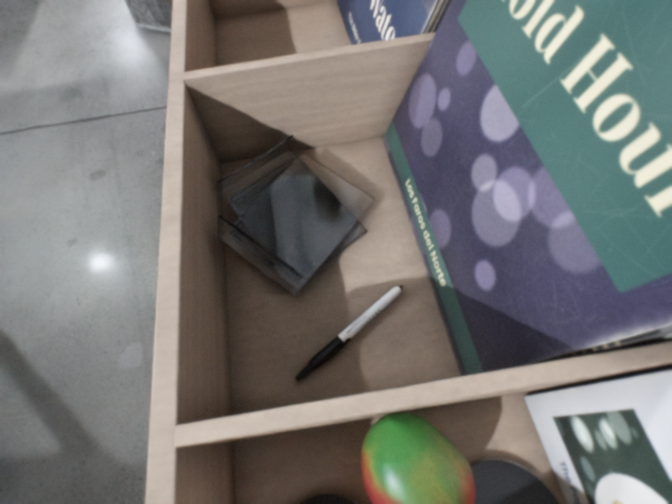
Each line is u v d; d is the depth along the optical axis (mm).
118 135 1383
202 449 267
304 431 344
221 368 347
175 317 266
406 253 424
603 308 221
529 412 339
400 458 251
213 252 389
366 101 449
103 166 1314
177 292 275
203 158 414
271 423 225
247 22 661
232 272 427
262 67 387
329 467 329
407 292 401
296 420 224
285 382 366
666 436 234
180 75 396
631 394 254
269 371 372
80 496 839
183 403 247
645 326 199
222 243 436
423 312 390
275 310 402
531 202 269
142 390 939
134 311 1043
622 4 205
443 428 338
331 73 406
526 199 273
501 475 312
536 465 320
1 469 876
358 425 343
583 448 289
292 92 421
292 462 333
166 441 228
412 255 422
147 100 1466
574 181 236
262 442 342
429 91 391
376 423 275
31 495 846
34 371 981
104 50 1645
